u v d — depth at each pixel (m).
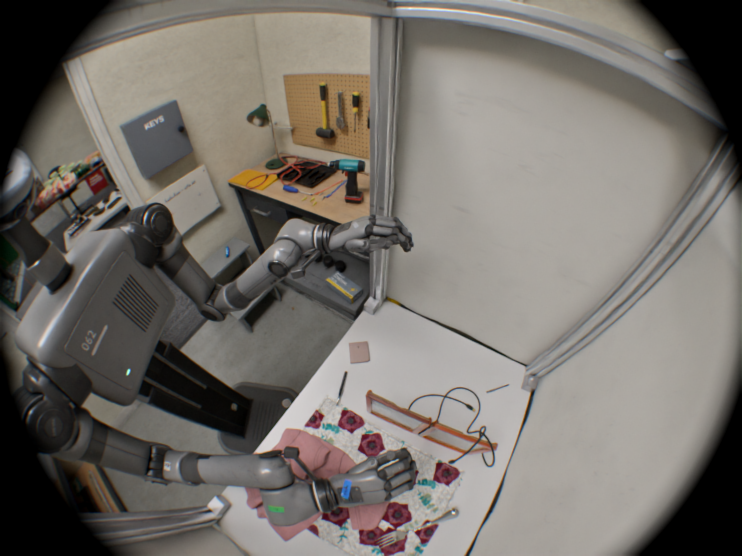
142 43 0.589
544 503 0.308
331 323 1.816
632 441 0.211
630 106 0.209
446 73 0.337
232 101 1.198
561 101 0.272
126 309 0.347
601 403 0.328
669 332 0.230
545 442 0.438
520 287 0.553
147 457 0.333
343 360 0.733
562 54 0.223
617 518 0.151
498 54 0.273
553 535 0.228
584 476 0.263
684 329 0.199
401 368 0.719
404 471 0.366
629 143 0.243
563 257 0.440
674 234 0.234
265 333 1.745
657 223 0.274
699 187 0.182
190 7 0.094
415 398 0.661
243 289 0.544
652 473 0.148
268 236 2.026
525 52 0.250
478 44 0.276
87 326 0.256
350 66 1.015
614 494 0.183
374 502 0.329
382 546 0.397
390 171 0.509
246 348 1.660
